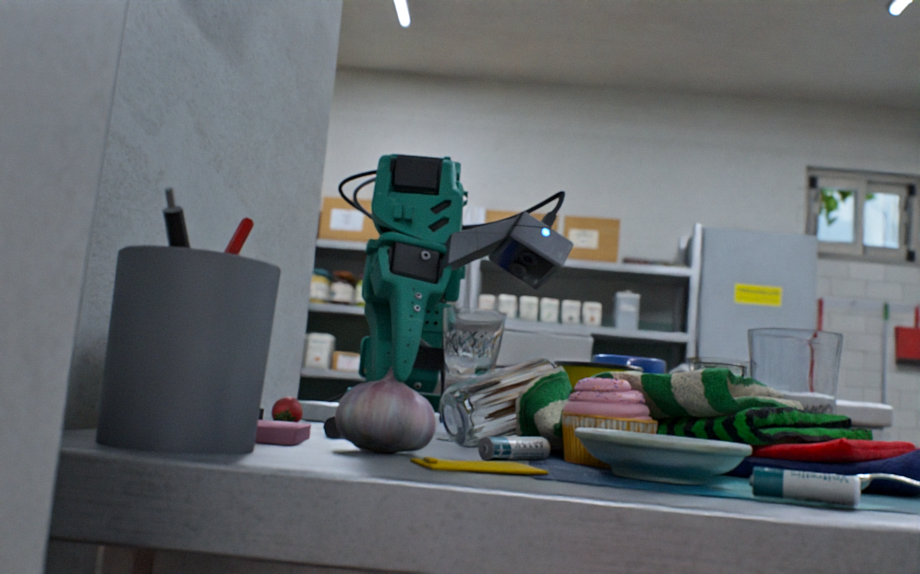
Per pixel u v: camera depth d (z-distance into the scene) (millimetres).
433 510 374
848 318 5004
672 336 4583
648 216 5130
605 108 5230
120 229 581
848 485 417
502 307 4662
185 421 408
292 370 1071
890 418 2151
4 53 227
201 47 695
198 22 684
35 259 251
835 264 5049
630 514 371
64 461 382
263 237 903
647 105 5223
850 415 2156
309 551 373
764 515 370
